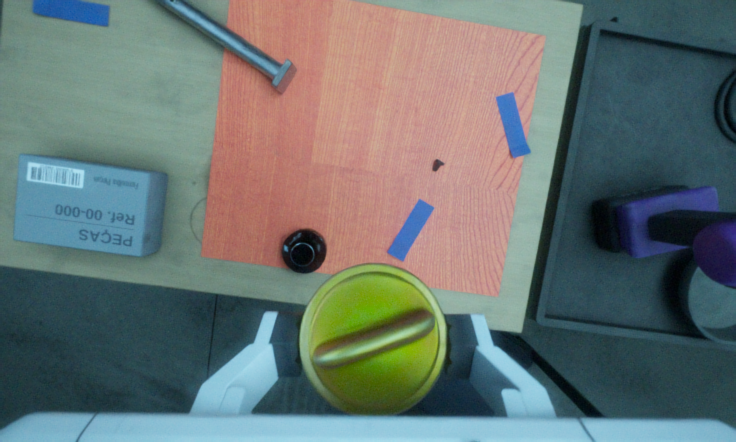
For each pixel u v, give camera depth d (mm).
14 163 439
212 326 1359
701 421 102
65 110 436
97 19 428
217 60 440
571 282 561
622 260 561
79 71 433
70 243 406
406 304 137
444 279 476
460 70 453
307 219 461
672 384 1471
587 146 543
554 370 1152
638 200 487
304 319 135
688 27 1345
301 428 99
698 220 420
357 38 444
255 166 452
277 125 449
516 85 458
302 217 460
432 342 136
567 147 532
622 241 513
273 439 97
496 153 465
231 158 449
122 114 440
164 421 101
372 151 457
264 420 101
